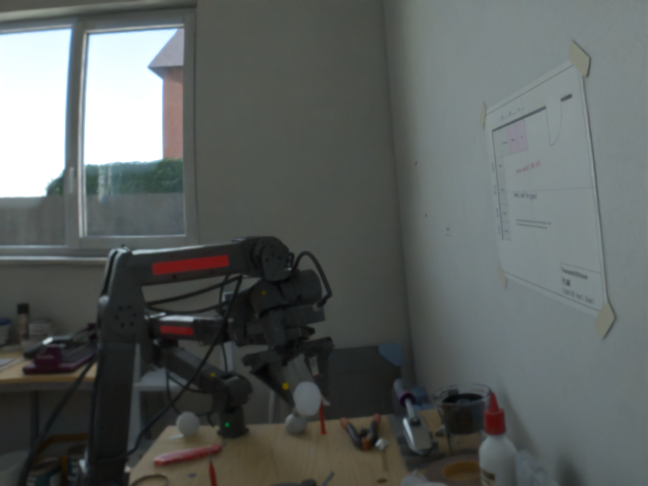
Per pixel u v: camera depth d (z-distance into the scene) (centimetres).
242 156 246.8
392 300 243.5
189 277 73.5
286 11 266.7
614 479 51.4
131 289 65.8
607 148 54.8
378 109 263.5
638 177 48.9
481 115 102.0
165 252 72.2
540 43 71.7
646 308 47.2
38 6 242.9
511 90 84.6
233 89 253.1
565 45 63.9
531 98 75.8
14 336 204.7
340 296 239.8
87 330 205.7
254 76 256.4
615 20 51.9
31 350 151.8
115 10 260.7
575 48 60.8
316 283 87.3
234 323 103.4
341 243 245.7
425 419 110.7
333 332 235.3
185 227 244.4
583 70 59.1
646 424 45.9
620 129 52.0
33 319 200.8
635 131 49.2
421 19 164.2
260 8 264.7
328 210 248.2
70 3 246.7
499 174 92.6
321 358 79.8
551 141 69.3
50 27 255.6
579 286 61.8
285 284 84.1
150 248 238.6
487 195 101.2
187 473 82.7
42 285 213.3
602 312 55.7
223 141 246.7
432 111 153.8
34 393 194.0
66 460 171.0
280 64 260.1
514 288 87.0
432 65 150.1
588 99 58.7
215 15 259.7
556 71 66.7
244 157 246.8
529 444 80.3
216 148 245.3
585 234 60.1
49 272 215.5
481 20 99.3
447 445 95.7
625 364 50.7
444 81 135.1
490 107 96.1
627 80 50.3
